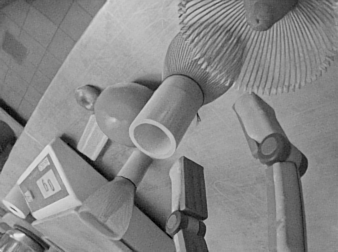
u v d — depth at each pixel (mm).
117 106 220
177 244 117
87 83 281
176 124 137
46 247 938
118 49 224
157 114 135
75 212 381
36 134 434
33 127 420
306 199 244
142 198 430
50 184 432
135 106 217
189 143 279
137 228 434
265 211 296
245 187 285
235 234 370
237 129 230
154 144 158
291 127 194
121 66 240
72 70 275
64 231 492
